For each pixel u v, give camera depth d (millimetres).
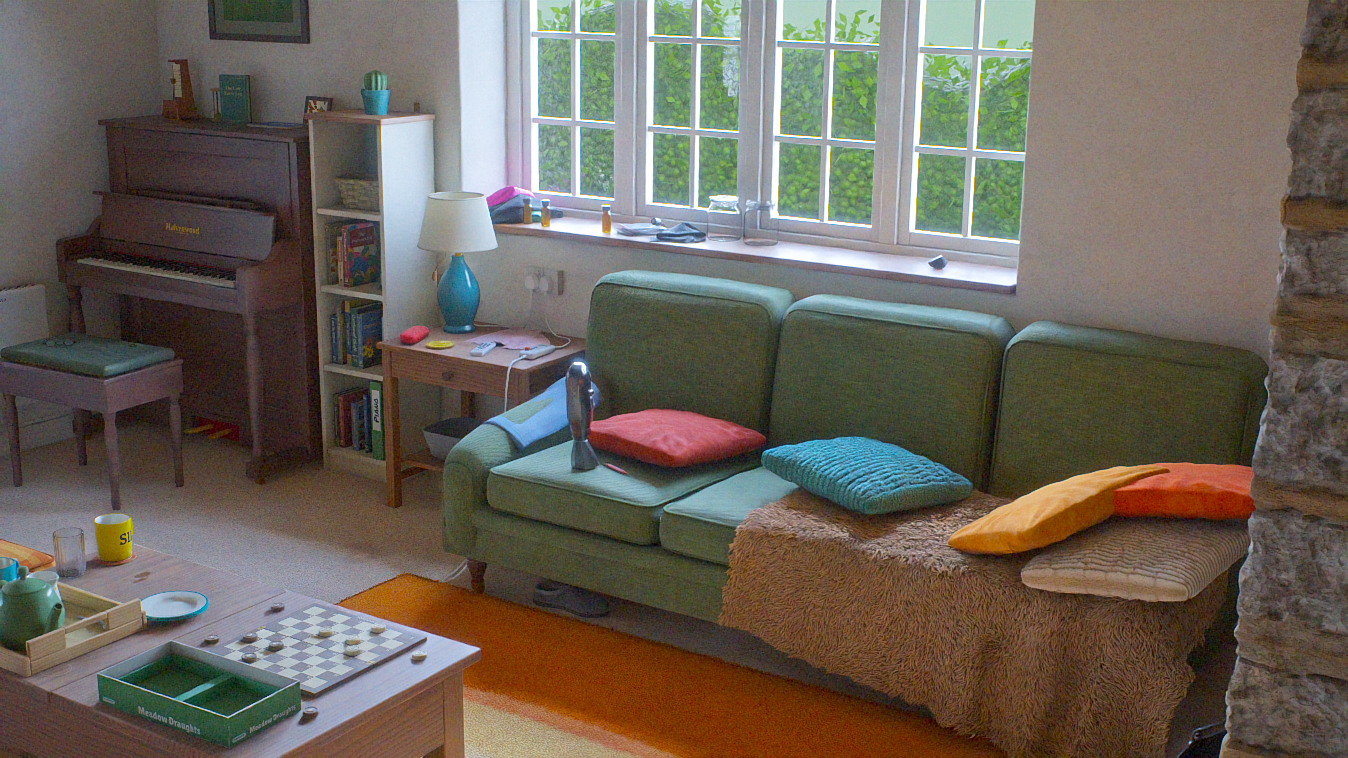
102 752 2991
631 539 4216
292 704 2907
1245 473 3561
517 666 4178
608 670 4163
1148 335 4262
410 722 3093
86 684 3021
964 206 4871
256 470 5583
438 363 5166
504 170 5752
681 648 4303
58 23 5858
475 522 4522
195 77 6177
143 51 6199
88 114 6027
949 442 4413
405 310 5565
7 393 5470
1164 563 3386
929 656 3779
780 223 5223
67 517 5275
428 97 5561
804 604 3922
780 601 3959
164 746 2823
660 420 4544
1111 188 4324
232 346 5927
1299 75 1484
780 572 3939
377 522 5272
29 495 5487
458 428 5537
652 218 5472
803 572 3904
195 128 5740
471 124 5558
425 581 4751
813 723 3885
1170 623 3512
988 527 3659
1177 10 4133
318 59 5806
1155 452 4105
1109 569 3444
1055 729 3643
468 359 5072
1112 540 3526
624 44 5385
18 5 5707
